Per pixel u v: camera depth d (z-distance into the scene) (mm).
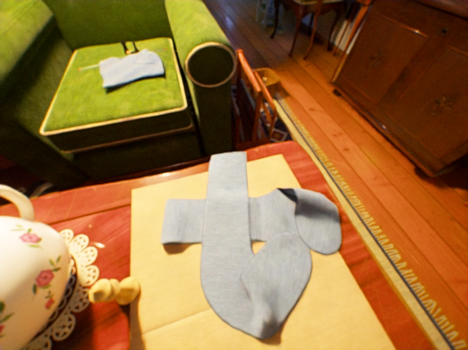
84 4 742
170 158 751
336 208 293
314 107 1318
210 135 721
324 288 238
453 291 688
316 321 219
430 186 951
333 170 1001
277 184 327
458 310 655
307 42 1963
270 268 248
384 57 986
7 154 543
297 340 209
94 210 298
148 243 267
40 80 611
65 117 544
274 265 251
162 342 207
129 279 234
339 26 1739
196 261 254
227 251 260
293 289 235
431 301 667
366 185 950
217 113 644
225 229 275
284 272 246
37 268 177
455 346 601
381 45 986
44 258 186
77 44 827
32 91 568
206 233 272
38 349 204
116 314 223
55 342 208
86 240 270
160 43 827
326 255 261
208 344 206
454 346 601
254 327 212
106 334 212
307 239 270
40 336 210
